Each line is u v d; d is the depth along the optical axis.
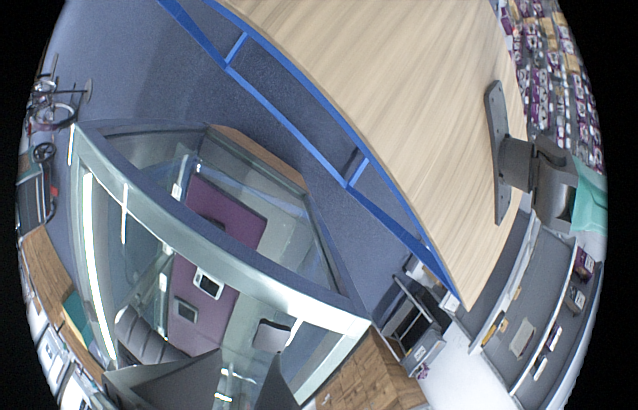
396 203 1.301
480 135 0.160
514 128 0.173
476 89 0.142
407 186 0.158
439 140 0.151
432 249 0.231
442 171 0.162
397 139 0.144
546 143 0.076
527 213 0.710
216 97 0.906
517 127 0.175
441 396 0.914
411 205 0.171
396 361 1.327
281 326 0.172
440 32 0.119
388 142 0.144
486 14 0.110
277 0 0.098
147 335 0.136
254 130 1.005
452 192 0.172
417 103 0.138
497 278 0.881
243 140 0.793
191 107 0.887
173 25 0.686
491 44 0.126
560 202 0.057
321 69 0.120
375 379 1.215
